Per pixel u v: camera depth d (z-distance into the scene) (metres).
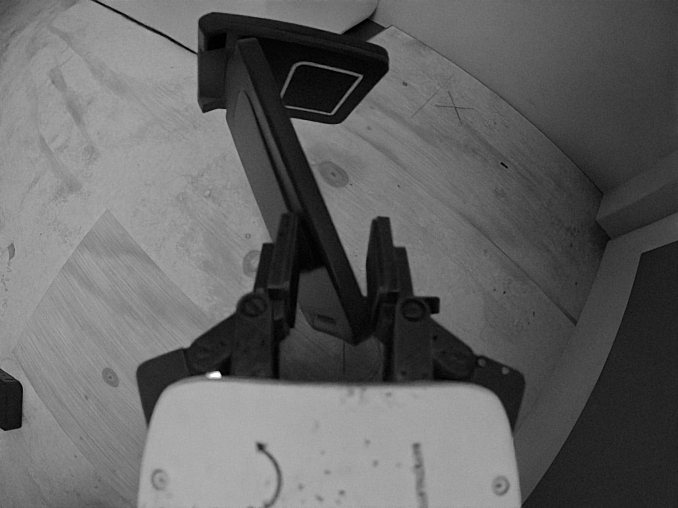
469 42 0.363
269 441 0.069
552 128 0.379
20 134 0.328
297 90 0.174
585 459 0.184
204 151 0.341
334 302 0.137
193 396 0.076
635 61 0.211
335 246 0.130
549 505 0.179
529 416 0.300
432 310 0.165
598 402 0.216
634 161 0.304
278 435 0.070
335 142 0.356
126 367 0.281
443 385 0.083
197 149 0.341
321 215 0.129
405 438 0.071
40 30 0.387
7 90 0.347
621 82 0.245
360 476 0.063
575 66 0.280
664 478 0.103
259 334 0.098
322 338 0.307
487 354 0.316
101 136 0.337
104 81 0.358
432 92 0.388
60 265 0.296
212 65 0.146
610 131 0.306
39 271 0.291
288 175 0.127
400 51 0.402
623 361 0.218
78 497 0.233
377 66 0.150
